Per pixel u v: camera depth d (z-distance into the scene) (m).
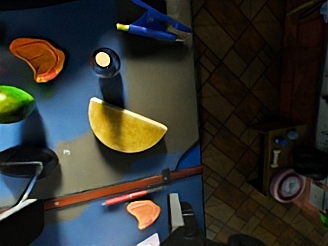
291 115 1.418
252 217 1.742
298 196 1.480
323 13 1.007
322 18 1.116
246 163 1.574
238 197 1.642
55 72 0.272
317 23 1.143
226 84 1.358
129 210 0.360
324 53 1.097
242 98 1.417
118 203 0.344
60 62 0.272
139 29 0.273
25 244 0.095
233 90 1.383
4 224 0.083
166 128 0.313
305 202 1.429
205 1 1.186
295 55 1.309
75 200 0.333
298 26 1.258
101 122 0.284
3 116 0.215
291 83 1.373
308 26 1.195
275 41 1.371
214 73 1.315
